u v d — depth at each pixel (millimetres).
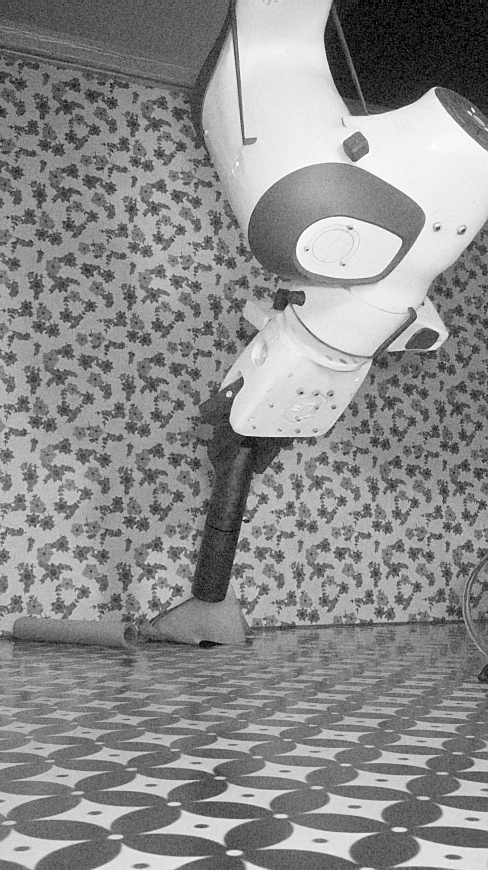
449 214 547
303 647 1146
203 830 361
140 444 1434
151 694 737
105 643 1172
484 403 1720
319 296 615
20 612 1324
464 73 2162
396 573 1589
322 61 567
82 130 1470
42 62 1455
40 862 323
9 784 437
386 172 516
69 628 1208
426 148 520
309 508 1539
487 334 1747
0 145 1412
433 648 1127
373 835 354
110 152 1484
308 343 653
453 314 1720
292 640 1250
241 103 526
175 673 878
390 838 350
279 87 537
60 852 334
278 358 653
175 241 1509
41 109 1447
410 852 333
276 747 523
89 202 1457
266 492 1511
